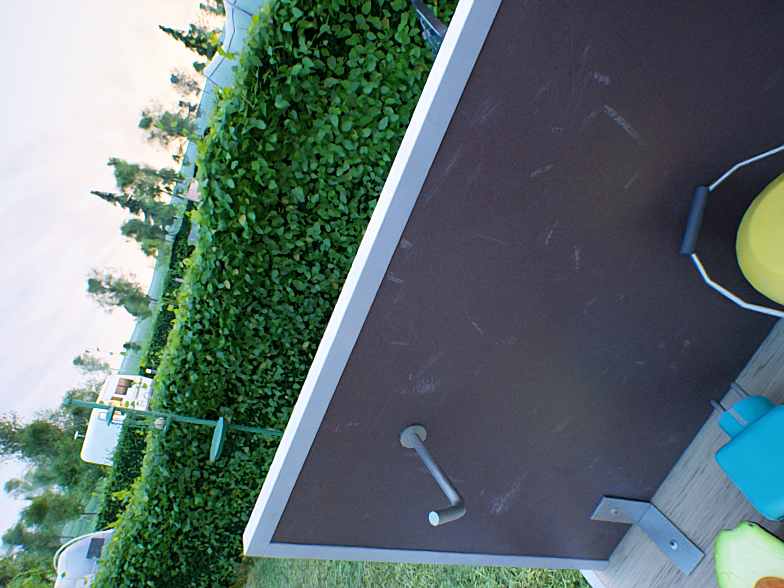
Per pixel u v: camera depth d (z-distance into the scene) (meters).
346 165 2.551
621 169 0.272
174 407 2.881
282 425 3.163
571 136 0.254
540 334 0.304
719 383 0.378
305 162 2.490
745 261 0.264
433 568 1.779
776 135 0.294
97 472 45.253
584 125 0.254
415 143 0.231
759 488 0.301
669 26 0.245
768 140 0.293
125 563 3.271
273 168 2.523
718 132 0.280
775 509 0.293
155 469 2.968
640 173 0.277
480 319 0.286
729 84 0.269
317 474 0.299
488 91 0.232
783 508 0.290
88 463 45.546
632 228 0.291
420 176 0.239
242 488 3.282
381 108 2.565
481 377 0.305
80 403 2.320
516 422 0.331
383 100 2.472
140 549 3.206
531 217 0.268
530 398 0.325
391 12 2.374
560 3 0.225
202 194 2.486
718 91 0.269
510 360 0.306
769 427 0.305
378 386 0.285
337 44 2.354
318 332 2.959
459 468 0.333
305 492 0.302
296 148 2.452
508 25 0.222
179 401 2.779
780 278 0.243
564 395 0.333
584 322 0.311
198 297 2.626
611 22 0.236
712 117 0.275
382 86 2.435
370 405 0.289
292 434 0.283
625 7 0.235
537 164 0.255
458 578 1.660
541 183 0.261
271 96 2.385
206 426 2.953
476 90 0.230
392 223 0.244
